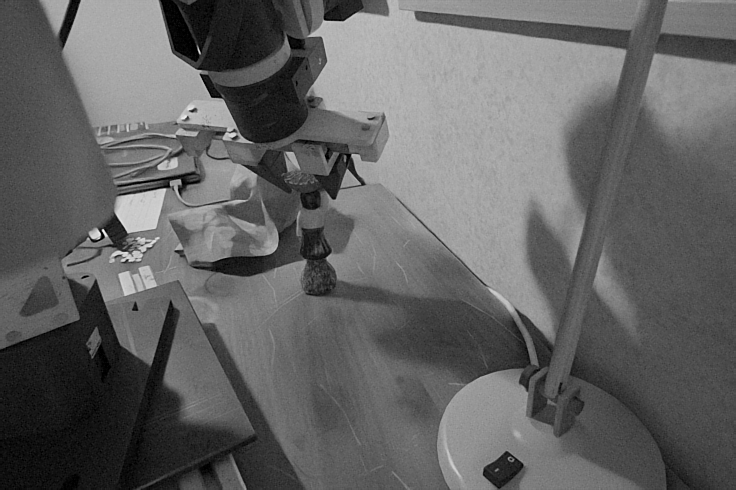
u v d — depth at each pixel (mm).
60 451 273
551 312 417
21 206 57
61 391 277
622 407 312
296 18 317
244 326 441
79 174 70
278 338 423
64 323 275
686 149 267
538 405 290
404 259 529
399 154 693
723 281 262
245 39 300
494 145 451
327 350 406
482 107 458
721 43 239
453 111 514
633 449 283
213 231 522
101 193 77
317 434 331
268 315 453
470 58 462
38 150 61
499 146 444
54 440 280
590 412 304
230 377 384
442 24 501
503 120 430
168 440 287
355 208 654
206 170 824
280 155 434
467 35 459
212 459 278
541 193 398
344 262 531
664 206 288
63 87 72
